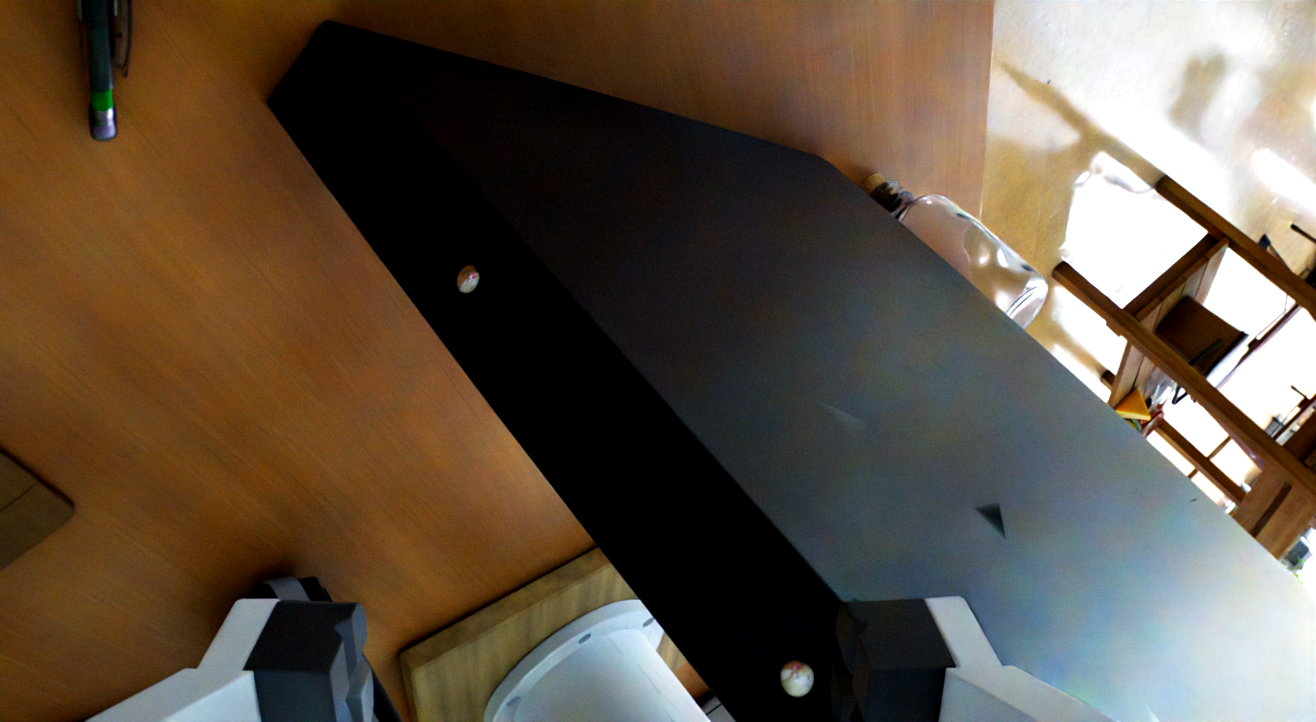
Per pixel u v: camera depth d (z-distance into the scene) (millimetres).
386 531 485
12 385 311
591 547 617
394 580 515
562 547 596
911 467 262
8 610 369
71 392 328
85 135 276
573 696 620
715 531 209
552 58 362
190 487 389
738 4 399
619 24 370
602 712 612
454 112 293
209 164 307
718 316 274
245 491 409
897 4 456
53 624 388
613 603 646
